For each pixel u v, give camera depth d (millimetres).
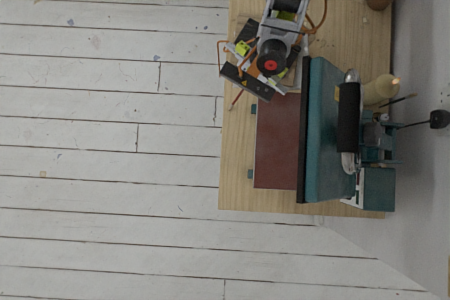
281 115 842
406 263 868
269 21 557
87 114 1770
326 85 560
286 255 1716
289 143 838
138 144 1757
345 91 410
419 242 816
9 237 1744
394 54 993
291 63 953
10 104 1779
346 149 404
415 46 882
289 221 1725
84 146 1761
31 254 1737
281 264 1714
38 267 1737
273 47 560
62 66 1785
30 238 1745
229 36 984
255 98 974
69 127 1767
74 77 1781
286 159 836
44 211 1747
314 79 554
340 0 984
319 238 1718
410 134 883
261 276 1713
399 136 938
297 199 557
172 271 1721
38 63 1787
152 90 1771
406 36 930
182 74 1772
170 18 1789
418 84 858
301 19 537
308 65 563
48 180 1755
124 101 1770
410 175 872
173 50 1779
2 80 1786
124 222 1737
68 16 1798
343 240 1716
